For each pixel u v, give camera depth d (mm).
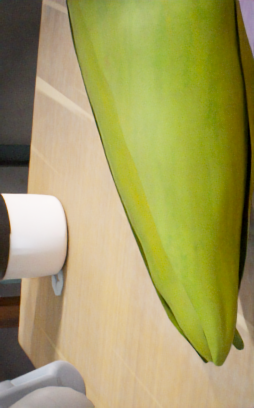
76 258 279
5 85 2124
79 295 278
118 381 255
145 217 177
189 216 173
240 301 198
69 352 287
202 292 175
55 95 292
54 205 285
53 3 293
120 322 252
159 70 170
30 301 319
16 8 2085
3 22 2081
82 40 179
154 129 172
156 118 171
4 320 1779
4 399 76
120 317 252
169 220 174
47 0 298
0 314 1772
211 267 175
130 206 179
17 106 2150
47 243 280
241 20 178
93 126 266
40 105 305
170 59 170
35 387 79
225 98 174
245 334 196
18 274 282
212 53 172
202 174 173
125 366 250
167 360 228
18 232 276
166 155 172
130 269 246
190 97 171
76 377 83
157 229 175
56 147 292
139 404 243
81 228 275
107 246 259
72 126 280
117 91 174
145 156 173
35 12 2106
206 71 171
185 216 173
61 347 293
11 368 2329
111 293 257
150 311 236
